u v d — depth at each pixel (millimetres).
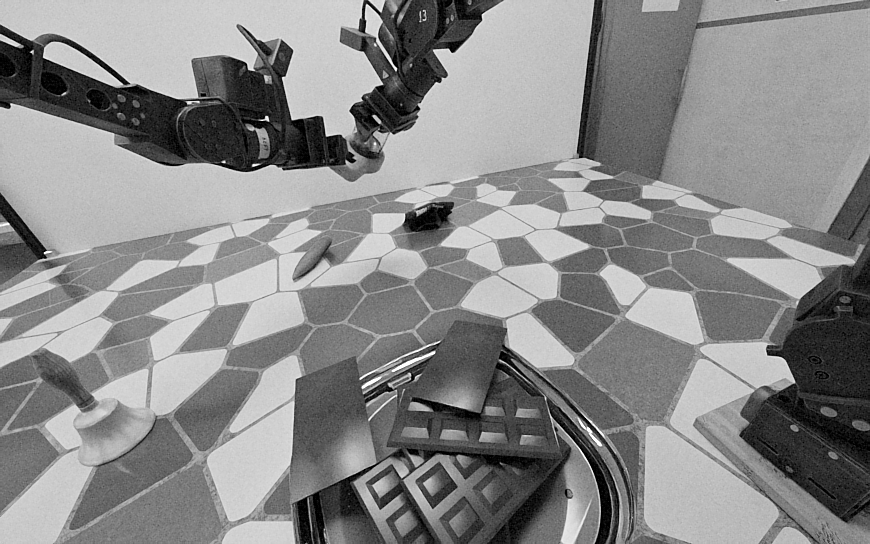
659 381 459
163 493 386
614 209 953
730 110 1569
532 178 1250
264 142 437
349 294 699
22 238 948
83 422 413
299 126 495
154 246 999
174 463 416
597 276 681
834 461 294
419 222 958
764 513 324
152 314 697
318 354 557
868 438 287
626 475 246
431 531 213
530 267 730
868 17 1125
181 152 346
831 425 303
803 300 309
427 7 419
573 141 1404
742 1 1429
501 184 1220
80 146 911
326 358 548
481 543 211
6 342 656
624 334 539
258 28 916
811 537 305
